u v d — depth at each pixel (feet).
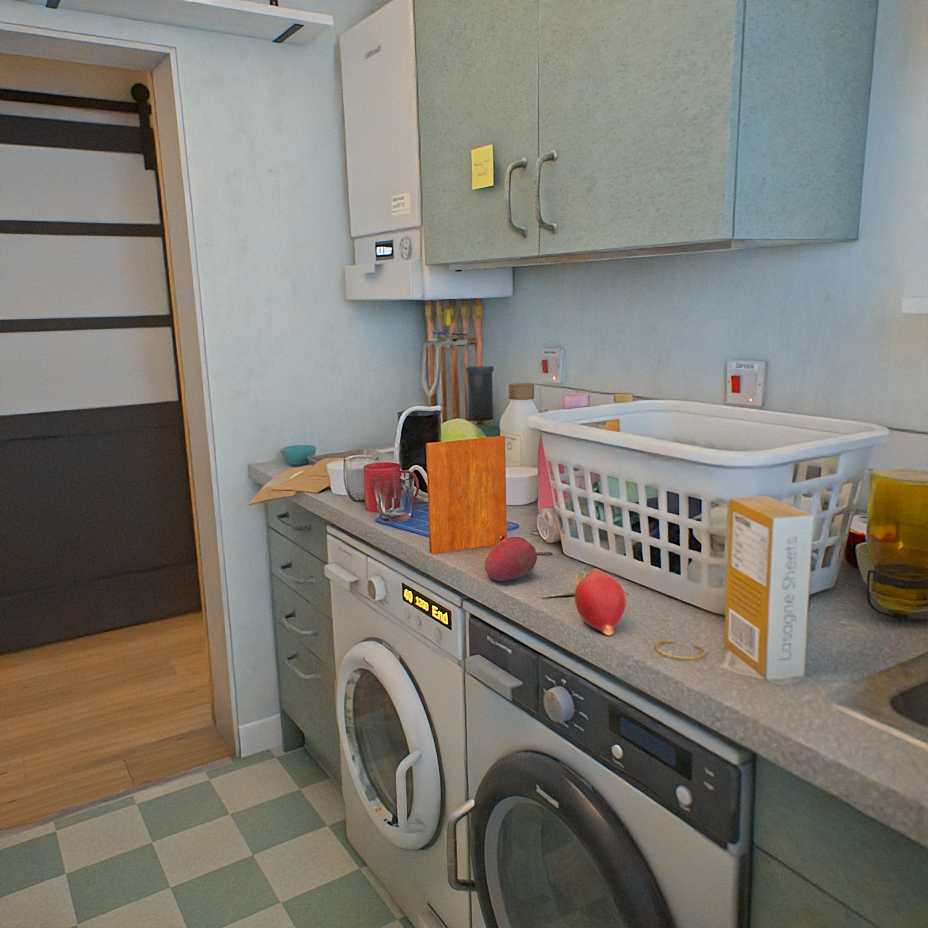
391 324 8.497
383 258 7.291
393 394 8.638
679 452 3.744
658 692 3.397
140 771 8.188
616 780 3.797
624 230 4.588
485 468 4.984
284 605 7.826
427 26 5.999
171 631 11.593
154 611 11.911
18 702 9.691
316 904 6.340
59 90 10.470
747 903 3.333
